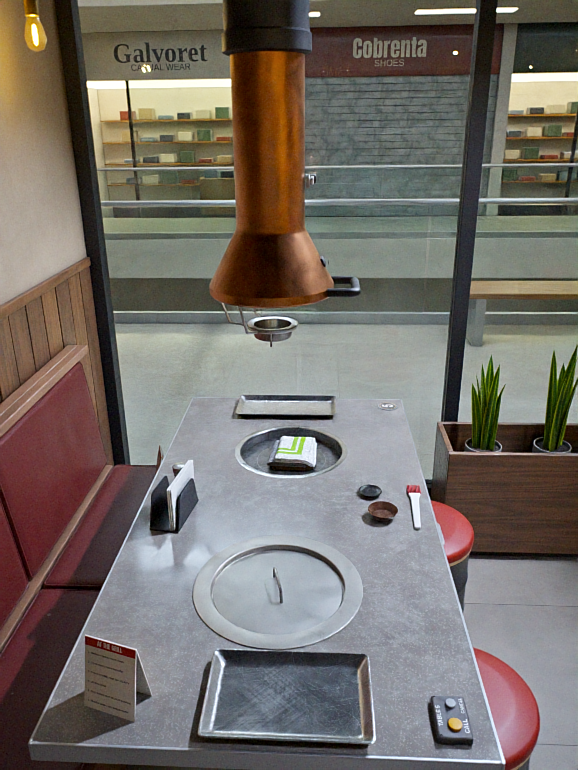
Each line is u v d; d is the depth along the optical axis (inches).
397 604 55.29
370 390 175.09
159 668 49.10
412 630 52.44
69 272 96.30
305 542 63.44
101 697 45.36
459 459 100.26
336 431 86.44
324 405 93.97
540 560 106.56
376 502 68.43
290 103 41.24
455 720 43.50
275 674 48.18
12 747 55.98
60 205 94.62
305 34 40.12
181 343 214.87
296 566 60.77
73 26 92.95
